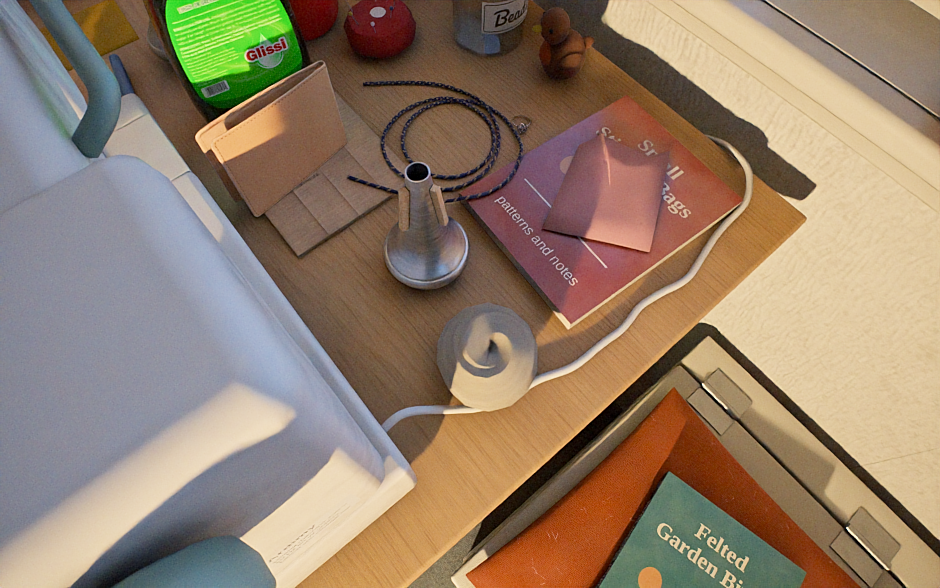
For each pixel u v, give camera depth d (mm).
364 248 457
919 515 638
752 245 461
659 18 530
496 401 367
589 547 587
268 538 211
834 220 505
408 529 365
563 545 590
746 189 475
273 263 451
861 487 652
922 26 424
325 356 337
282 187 464
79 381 128
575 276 433
